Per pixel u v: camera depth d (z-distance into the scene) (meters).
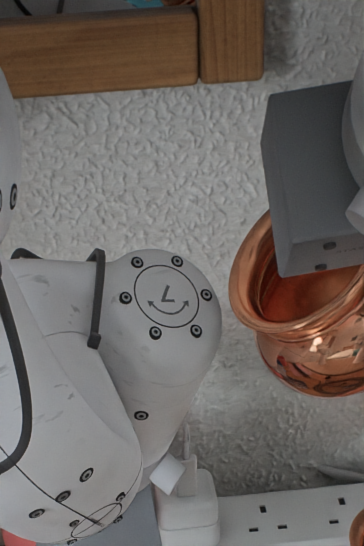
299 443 1.114
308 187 0.628
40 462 0.641
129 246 1.015
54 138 0.969
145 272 0.759
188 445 0.997
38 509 0.668
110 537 0.848
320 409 1.100
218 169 0.993
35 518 0.677
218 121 0.975
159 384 0.753
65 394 0.636
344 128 0.604
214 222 1.013
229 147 0.986
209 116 0.973
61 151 0.974
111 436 0.670
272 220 0.682
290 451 1.117
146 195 0.997
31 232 1.002
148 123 0.971
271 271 0.797
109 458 0.675
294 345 0.737
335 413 1.103
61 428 0.639
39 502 0.663
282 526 1.046
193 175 0.993
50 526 0.694
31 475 0.644
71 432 0.644
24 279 0.729
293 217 0.626
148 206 1.001
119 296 0.747
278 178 0.636
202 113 0.971
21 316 0.618
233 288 0.760
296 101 0.632
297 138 0.630
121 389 0.762
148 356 0.741
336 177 0.628
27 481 0.646
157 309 0.748
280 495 1.074
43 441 0.636
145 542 0.854
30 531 0.693
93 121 0.966
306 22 0.948
